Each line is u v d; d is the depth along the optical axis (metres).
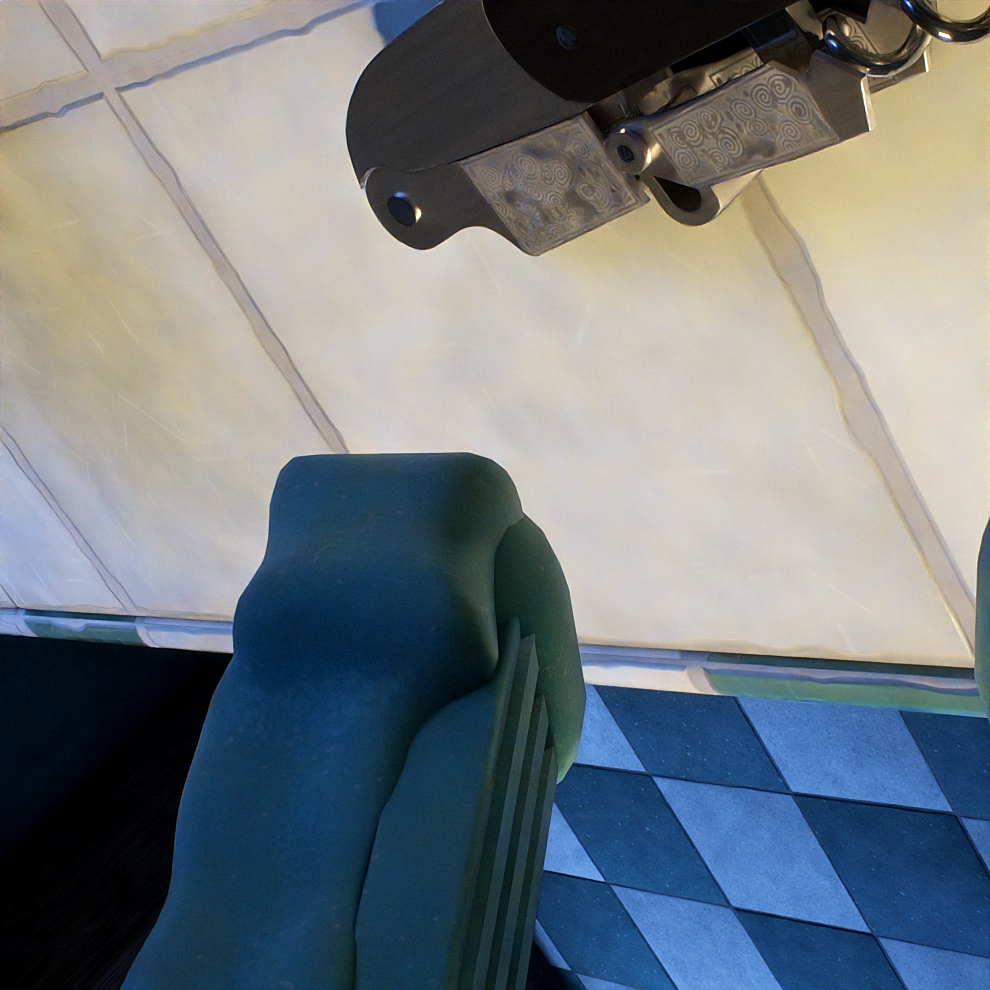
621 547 0.267
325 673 0.114
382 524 0.116
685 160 0.193
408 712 0.113
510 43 0.195
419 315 0.261
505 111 0.202
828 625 0.249
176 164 0.274
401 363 0.271
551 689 0.123
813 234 0.207
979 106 0.183
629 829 2.243
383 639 0.113
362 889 0.106
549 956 2.611
